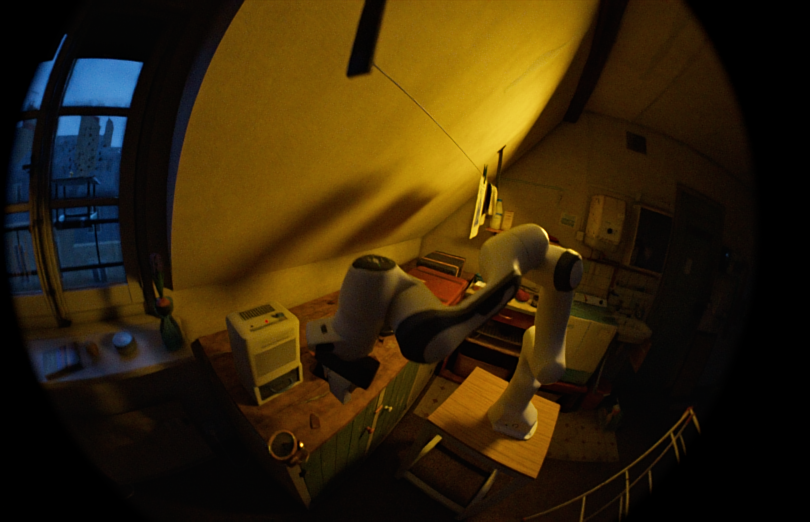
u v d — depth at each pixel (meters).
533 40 0.419
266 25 0.185
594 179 1.304
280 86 0.280
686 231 0.710
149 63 0.307
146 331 0.395
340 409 0.499
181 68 0.385
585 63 0.670
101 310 0.298
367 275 0.324
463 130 0.729
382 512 0.479
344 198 0.704
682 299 0.686
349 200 0.735
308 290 1.079
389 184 0.796
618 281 1.184
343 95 0.364
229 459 0.569
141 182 0.422
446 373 1.620
